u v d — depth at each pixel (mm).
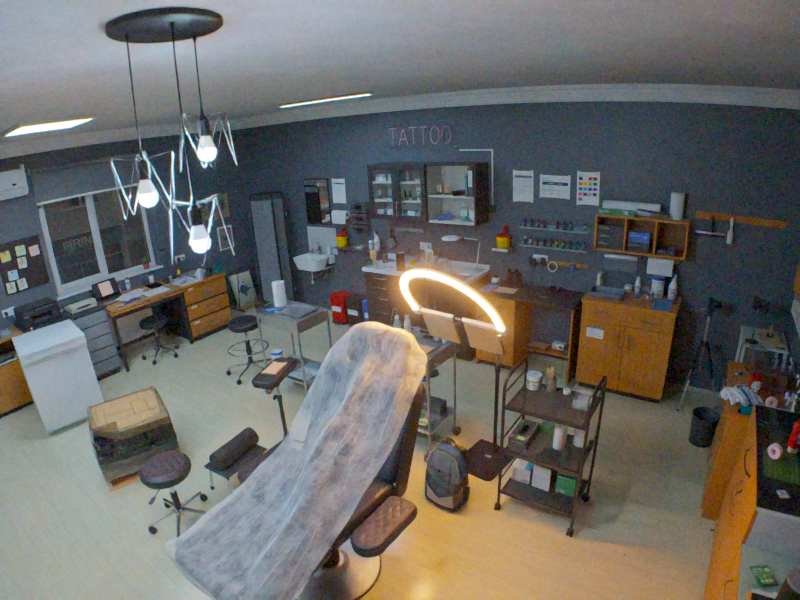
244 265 7251
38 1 849
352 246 5916
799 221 3284
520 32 1781
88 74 1767
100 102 2686
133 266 5933
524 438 2897
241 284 7125
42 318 4521
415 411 2525
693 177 3689
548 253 4685
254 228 6419
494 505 3057
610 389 4324
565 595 2395
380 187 5432
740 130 3343
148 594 2468
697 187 3696
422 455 3675
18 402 4406
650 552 2589
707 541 2589
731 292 3791
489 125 4587
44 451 3783
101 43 1327
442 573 2618
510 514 3024
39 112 2548
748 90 3134
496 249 4807
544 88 4073
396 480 2475
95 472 3535
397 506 2349
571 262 4577
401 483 2497
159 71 2018
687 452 3417
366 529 2215
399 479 2477
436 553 2762
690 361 4187
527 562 2641
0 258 4408
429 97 4769
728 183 3536
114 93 2434
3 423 4205
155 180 5808
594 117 4000
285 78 2833
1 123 2627
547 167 4404
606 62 2525
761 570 1538
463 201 5011
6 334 4316
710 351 4049
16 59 1263
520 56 2402
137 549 2796
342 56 2217
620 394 4280
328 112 5597
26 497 3199
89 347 4870
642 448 3530
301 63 2322
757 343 3416
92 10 997
